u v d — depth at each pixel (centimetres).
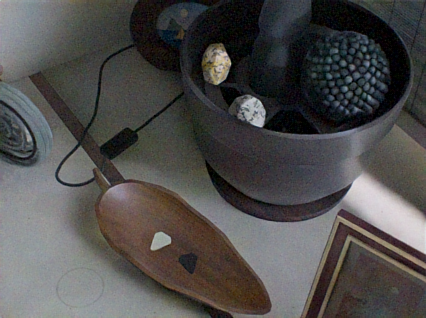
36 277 97.0
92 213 104.3
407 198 108.2
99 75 122.8
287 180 94.2
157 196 103.5
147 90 121.5
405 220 105.5
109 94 120.5
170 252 99.4
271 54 93.2
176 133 115.3
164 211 103.3
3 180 107.7
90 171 109.5
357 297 85.8
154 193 103.4
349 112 91.4
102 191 101.9
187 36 97.7
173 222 102.5
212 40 104.9
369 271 83.3
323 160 89.8
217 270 97.6
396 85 99.1
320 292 87.8
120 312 94.0
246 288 94.7
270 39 91.8
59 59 124.5
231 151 94.4
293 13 89.7
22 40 117.8
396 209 106.8
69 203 105.4
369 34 103.7
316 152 88.3
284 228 103.8
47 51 122.0
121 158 111.4
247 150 90.2
